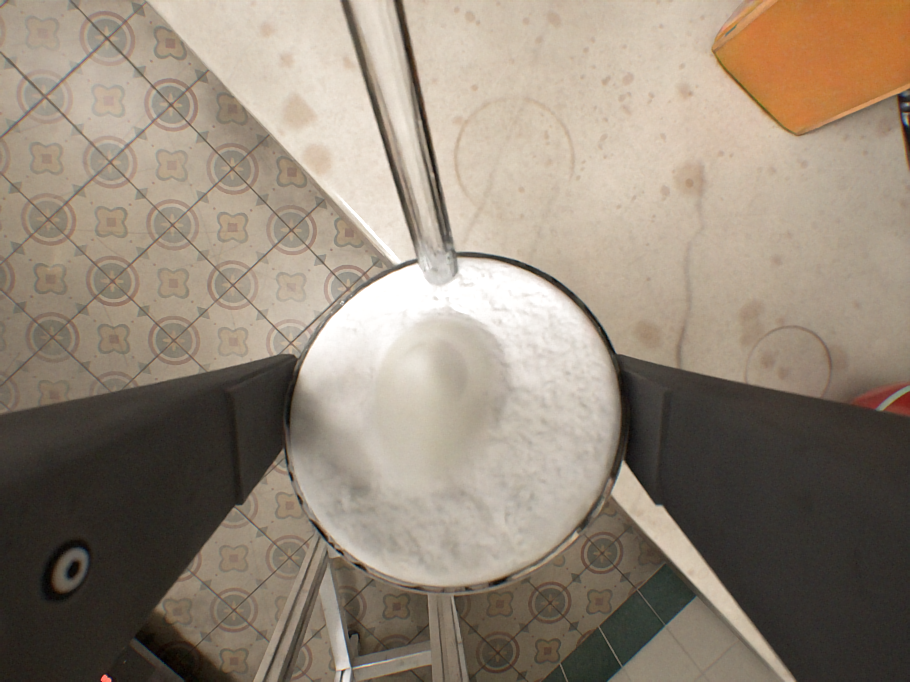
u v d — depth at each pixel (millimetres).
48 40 1082
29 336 1129
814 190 269
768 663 295
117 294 1138
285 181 1150
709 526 58
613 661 1192
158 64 1106
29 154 1098
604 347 82
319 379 87
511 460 76
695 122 261
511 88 251
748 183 266
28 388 1138
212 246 1148
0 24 1071
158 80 1108
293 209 1157
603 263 262
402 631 1266
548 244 259
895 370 283
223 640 1226
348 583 1243
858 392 282
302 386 88
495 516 73
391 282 94
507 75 250
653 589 1271
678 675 1049
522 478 75
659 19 254
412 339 81
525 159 254
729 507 54
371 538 74
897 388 240
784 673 293
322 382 87
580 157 257
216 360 1170
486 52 248
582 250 261
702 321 270
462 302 89
